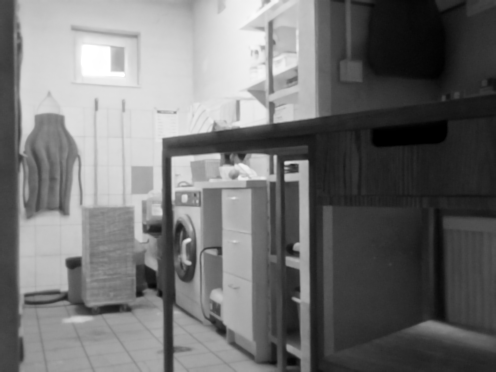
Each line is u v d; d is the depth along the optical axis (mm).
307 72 1979
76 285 4102
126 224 3755
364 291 2006
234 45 4137
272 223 2626
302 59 2013
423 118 981
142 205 4887
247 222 2679
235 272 2830
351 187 1091
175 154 1527
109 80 4937
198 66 4946
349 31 1975
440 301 2155
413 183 992
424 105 979
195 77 5030
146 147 4920
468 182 918
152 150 4942
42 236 4570
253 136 1300
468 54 2005
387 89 2054
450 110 944
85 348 2916
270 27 2630
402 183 1008
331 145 1127
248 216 2667
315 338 1164
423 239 1500
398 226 2068
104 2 4789
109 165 4791
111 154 4798
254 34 3792
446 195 962
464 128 923
